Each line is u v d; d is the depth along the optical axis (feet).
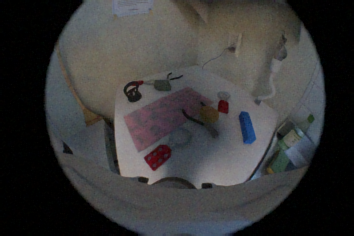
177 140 0.675
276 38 0.661
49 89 0.461
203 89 1.249
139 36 1.235
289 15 0.321
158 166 0.492
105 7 0.619
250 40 0.989
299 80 0.578
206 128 0.756
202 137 0.697
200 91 1.208
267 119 0.810
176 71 1.746
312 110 0.437
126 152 0.559
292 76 0.657
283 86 0.809
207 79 1.498
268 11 0.539
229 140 0.665
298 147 0.605
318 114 0.336
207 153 0.592
